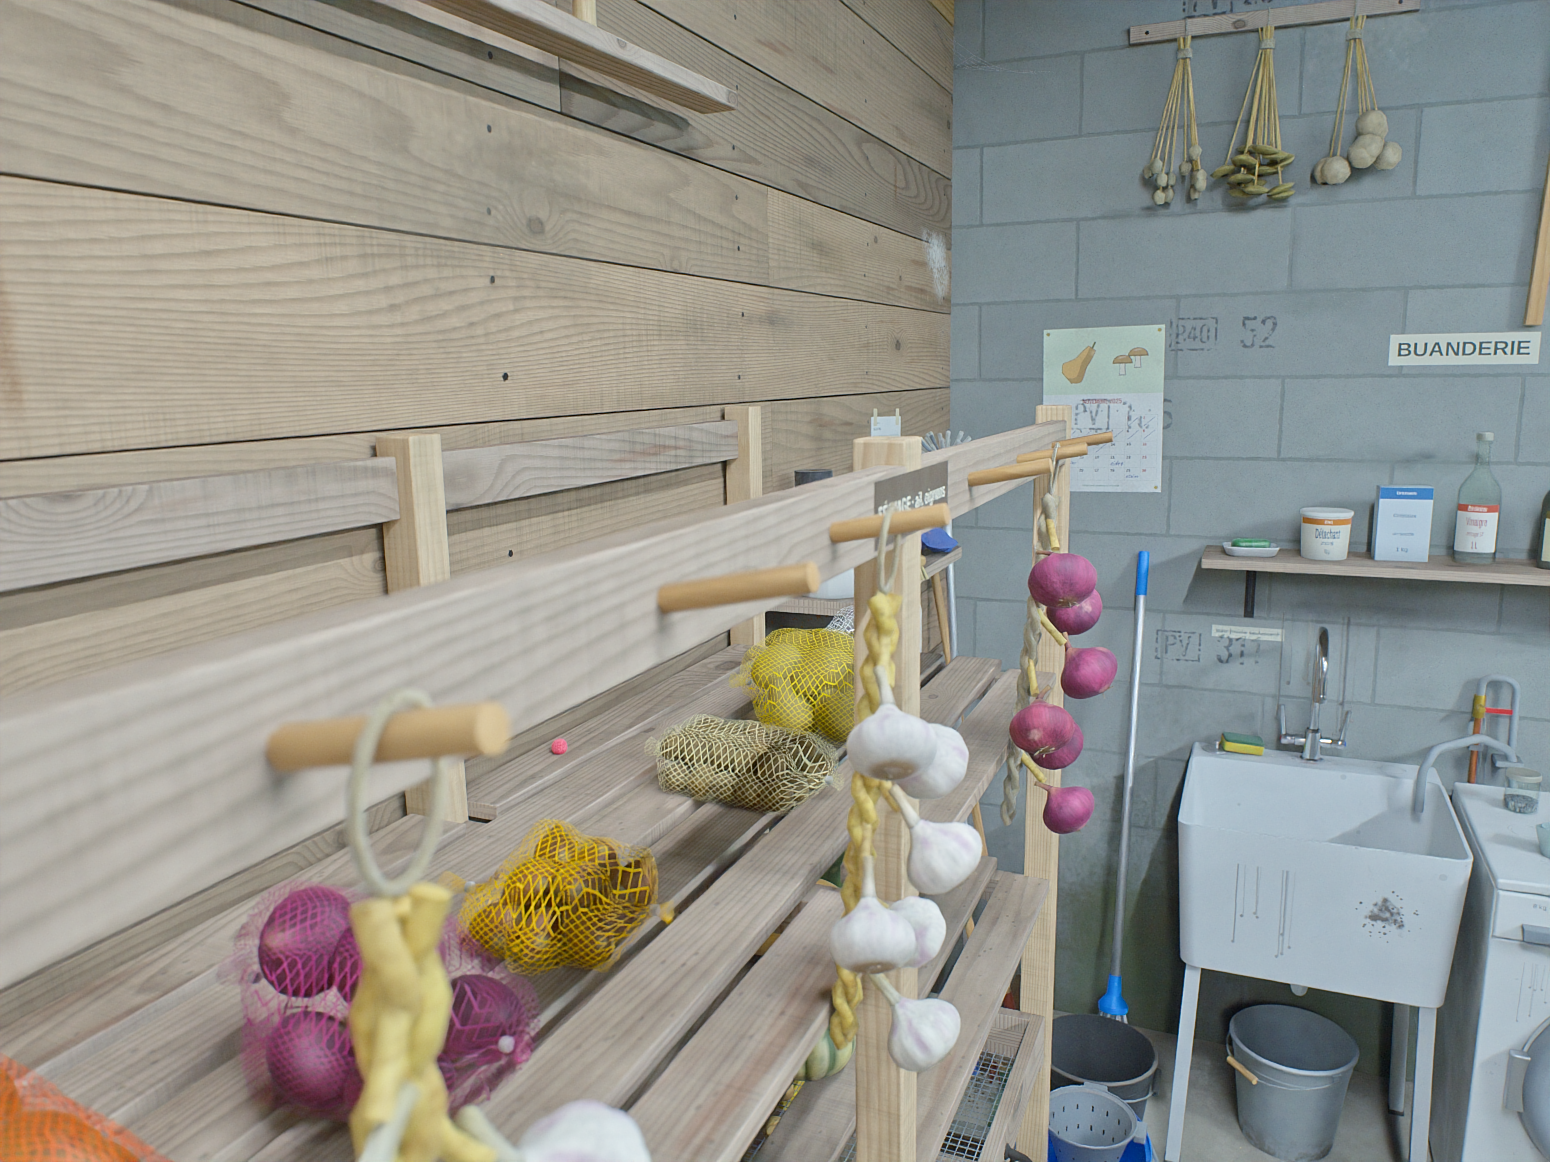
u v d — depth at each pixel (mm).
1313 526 2546
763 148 1827
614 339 1447
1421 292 2516
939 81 2735
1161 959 3034
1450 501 2566
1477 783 2645
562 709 440
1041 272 2847
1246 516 2751
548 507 1332
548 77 1282
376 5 1032
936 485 926
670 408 1622
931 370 2818
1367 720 2720
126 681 274
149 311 842
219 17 879
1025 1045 1588
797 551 656
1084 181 2766
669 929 873
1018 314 2888
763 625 1809
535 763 1252
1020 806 3123
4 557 721
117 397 822
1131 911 3045
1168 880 2990
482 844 1037
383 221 1058
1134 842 3009
